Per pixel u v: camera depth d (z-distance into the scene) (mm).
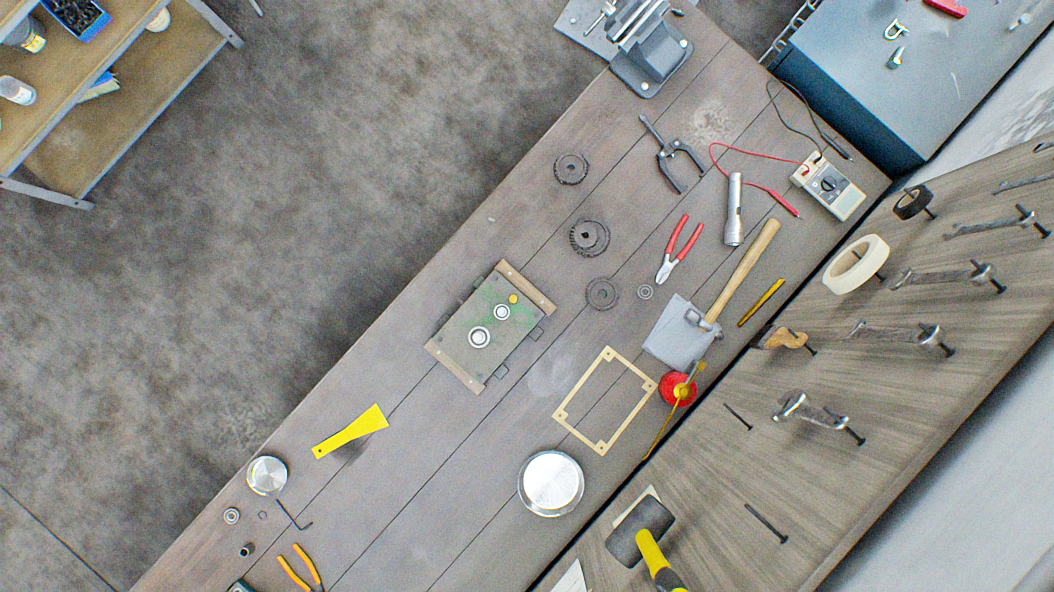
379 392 1747
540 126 2627
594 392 1747
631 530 1083
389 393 1747
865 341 1072
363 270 2615
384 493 1741
